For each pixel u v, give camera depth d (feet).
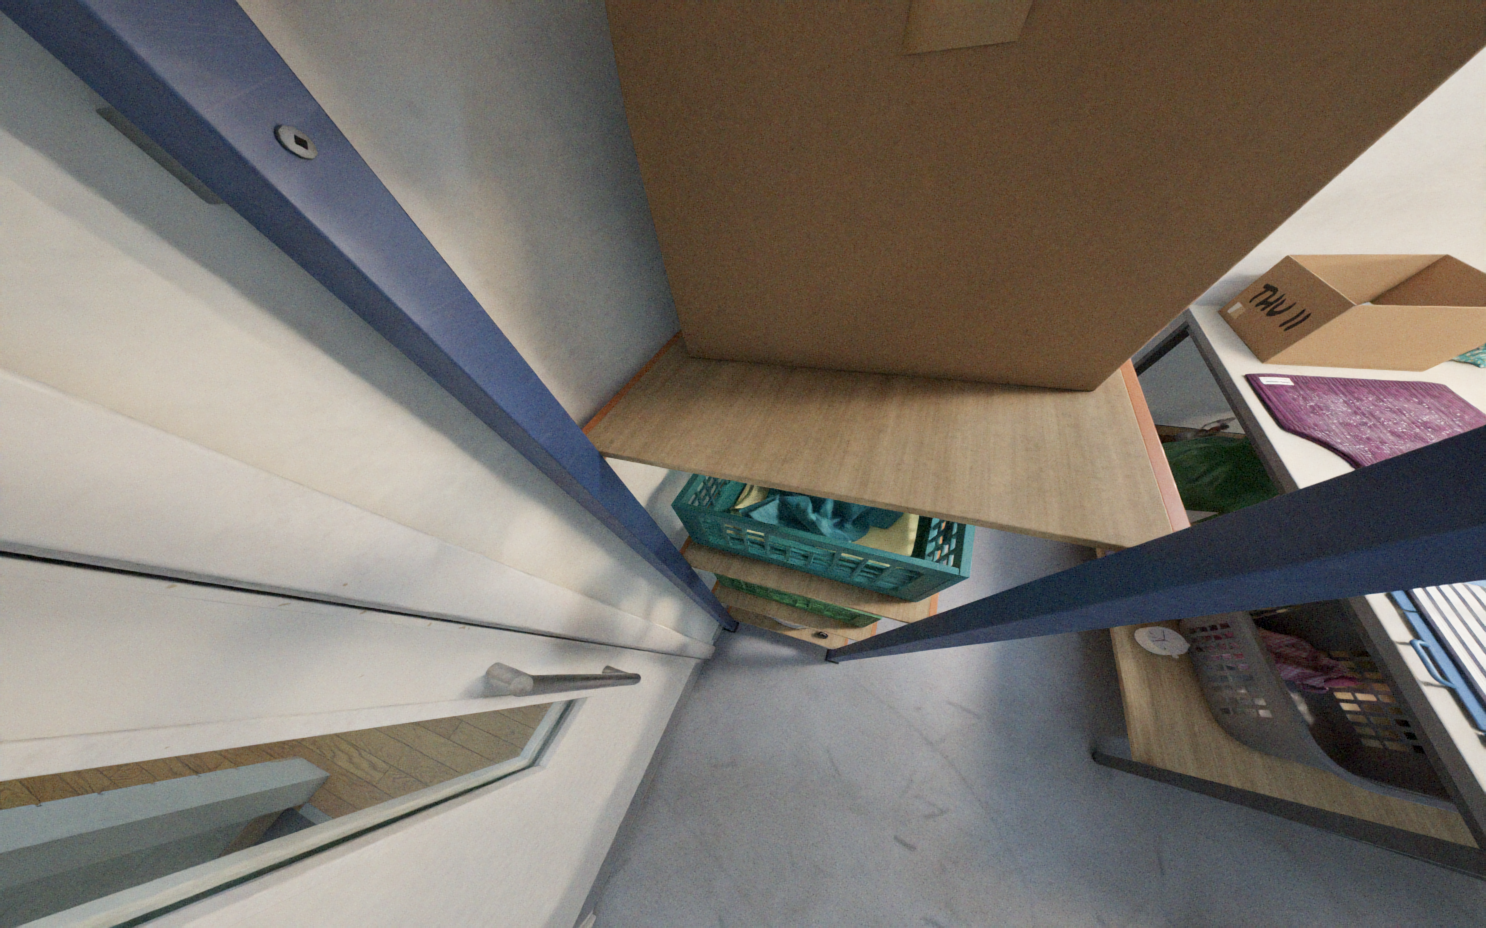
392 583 0.796
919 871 3.486
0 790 4.693
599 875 3.325
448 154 0.696
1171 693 3.681
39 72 0.372
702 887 3.556
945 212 0.755
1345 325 3.267
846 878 3.502
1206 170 0.615
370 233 0.490
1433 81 0.495
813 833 3.720
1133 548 0.732
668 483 2.062
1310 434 3.063
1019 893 3.341
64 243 0.408
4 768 0.470
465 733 4.595
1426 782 2.865
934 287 0.894
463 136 0.709
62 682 0.495
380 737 4.659
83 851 2.887
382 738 4.649
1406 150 3.153
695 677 4.574
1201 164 0.610
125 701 0.549
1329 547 0.453
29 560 0.450
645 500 1.872
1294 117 0.547
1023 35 0.544
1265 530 0.524
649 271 1.340
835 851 3.624
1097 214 0.699
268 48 0.378
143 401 0.483
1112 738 3.965
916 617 1.965
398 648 0.914
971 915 3.287
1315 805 3.102
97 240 0.424
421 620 0.946
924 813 3.735
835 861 3.581
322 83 0.536
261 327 0.554
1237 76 0.528
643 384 1.284
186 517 0.512
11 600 0.445
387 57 0.586
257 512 0.574
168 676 0.580
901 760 4.019
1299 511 0.494
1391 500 0.416
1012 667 4.477
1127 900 3.256
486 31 0.691
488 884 1.646
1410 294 3.654
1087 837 3.520
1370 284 3.810
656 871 3.656
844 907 3.388
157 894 0.729
